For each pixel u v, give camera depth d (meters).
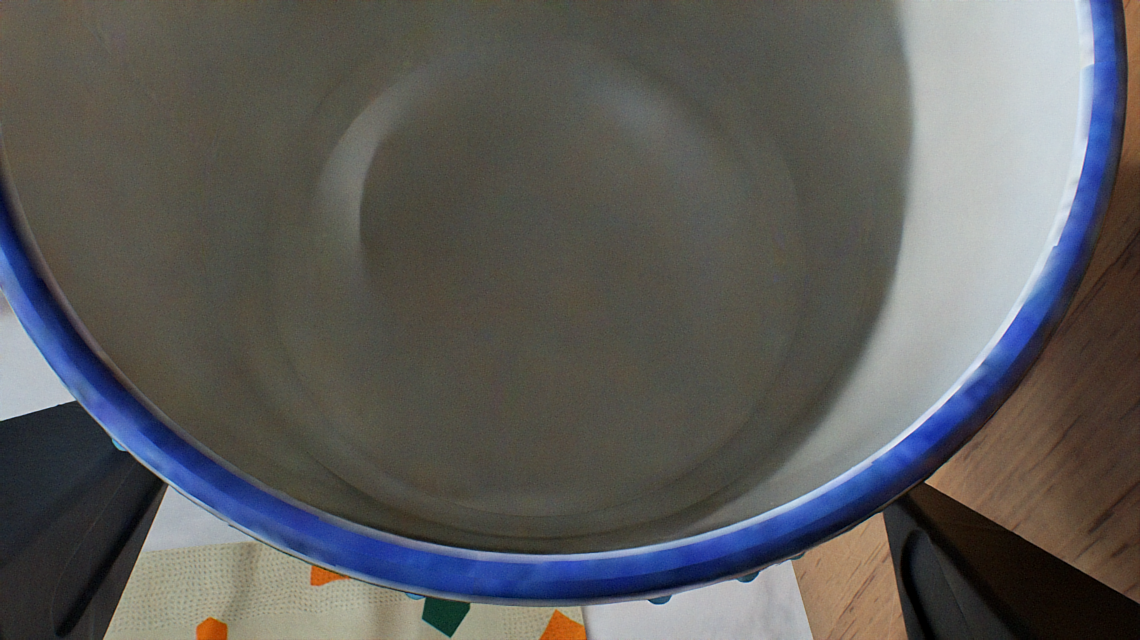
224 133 0.123
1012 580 0.092
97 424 0.094
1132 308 0.153
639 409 0.143
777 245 0.144
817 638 0.293
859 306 0.119
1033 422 0.180
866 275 0.120
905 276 0.107
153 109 0.105
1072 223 0.074
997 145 0.092
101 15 0.093
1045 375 0.175
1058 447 0.173
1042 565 0.096
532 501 0.133
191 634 0.287
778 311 0.141
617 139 0.154
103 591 0.090
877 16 0.112
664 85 0.150
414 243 0.150
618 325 0.149
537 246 0.151
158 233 0.104
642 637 0.296
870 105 0.119
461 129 0.153
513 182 0.153
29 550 0.074
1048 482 0.176
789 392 0.127
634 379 0.146
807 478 0.081
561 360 0.147
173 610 0.291
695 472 0.129
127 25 0.097
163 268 0.103
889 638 0.244
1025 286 0.074
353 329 0.143
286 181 0.139
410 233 0.150
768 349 0.139
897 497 0.070
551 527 0.122
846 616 0.270
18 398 0.333
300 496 0.074
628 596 0.067
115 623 0.287
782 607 0.305
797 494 0.073
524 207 0.153
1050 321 0.072
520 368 0.147
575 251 0.151
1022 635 0.083
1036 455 0.179
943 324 0.089
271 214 0.137
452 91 0.151
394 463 0.133
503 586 0.066
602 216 0.153
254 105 0.128
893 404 0.085
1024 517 0.184
